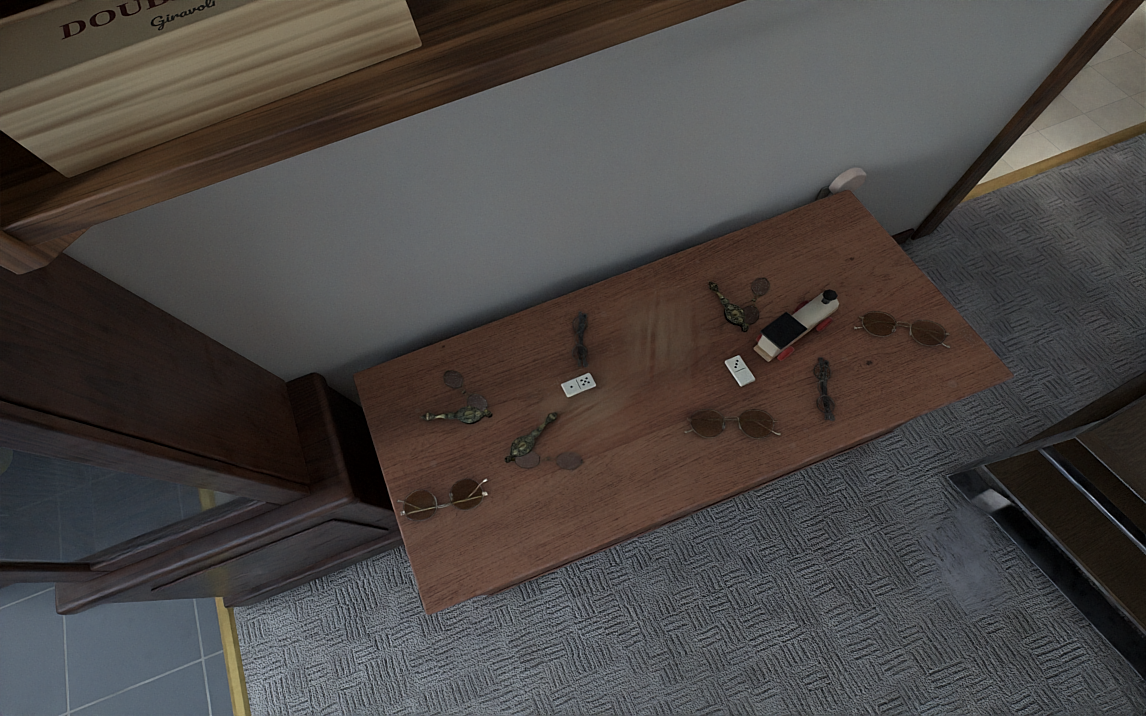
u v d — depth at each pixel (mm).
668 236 1067
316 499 897
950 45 863
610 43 344
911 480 1292
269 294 800
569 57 342
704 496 844
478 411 923
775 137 909
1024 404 1338
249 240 698
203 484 707
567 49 336
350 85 328
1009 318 1430
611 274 1118
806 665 1163
